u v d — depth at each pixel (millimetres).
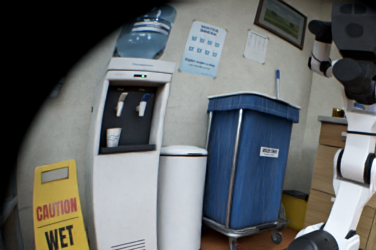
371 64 637
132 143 875
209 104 1250
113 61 544
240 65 1346
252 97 1065
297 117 1334
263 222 1547
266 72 1527
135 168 856
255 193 1384
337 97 1813
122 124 797
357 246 1011
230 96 1148
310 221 1636
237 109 1164
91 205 795
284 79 1683
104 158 733
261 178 1376
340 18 570
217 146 1332
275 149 1355
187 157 1079
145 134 903
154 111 864
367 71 629
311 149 2143
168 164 1066
